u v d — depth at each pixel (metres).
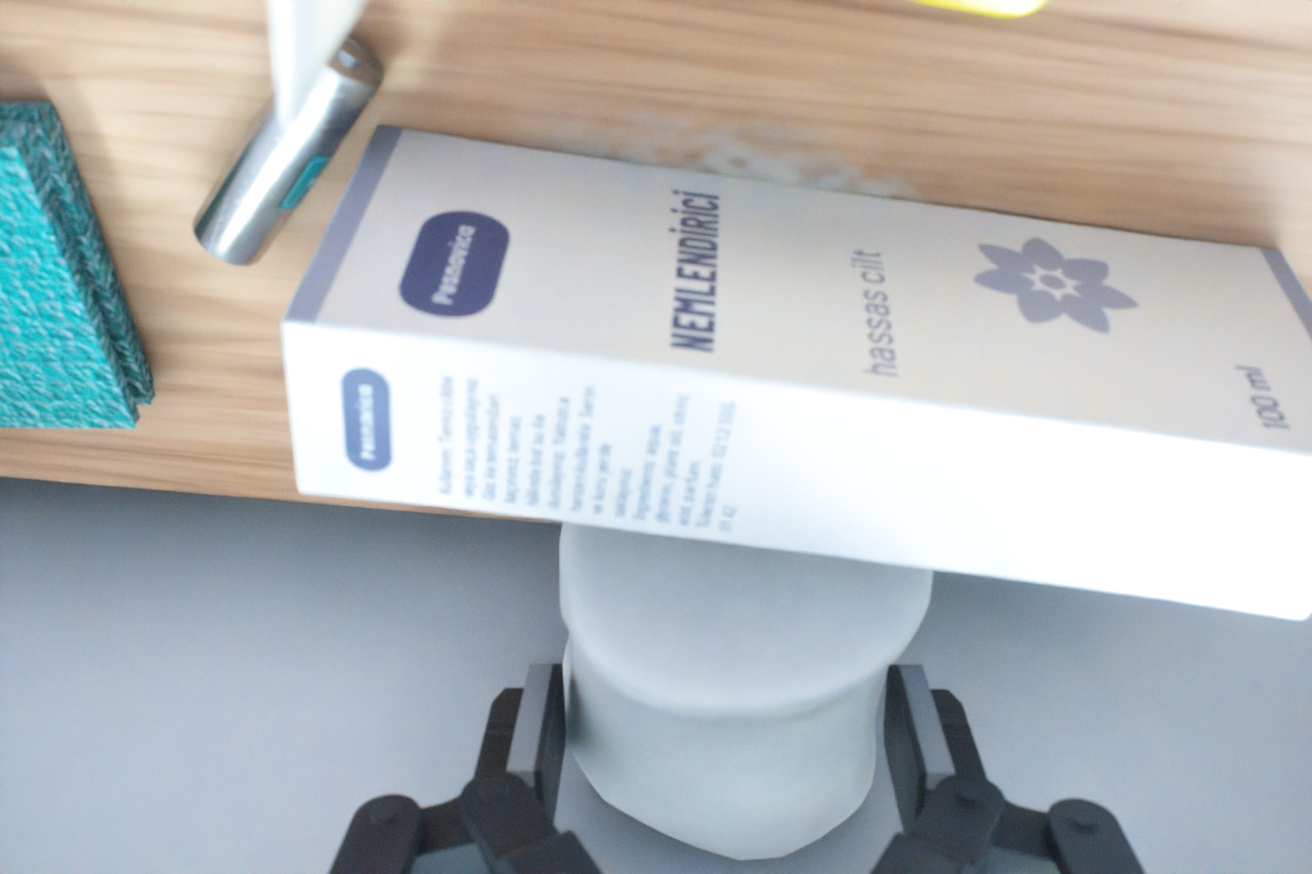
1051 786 0.282
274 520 0.330
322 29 0.105
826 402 0.180
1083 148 0.217
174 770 0.271
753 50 0.209
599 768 0.253
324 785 0.270
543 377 0.180
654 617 0.217
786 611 0.218
